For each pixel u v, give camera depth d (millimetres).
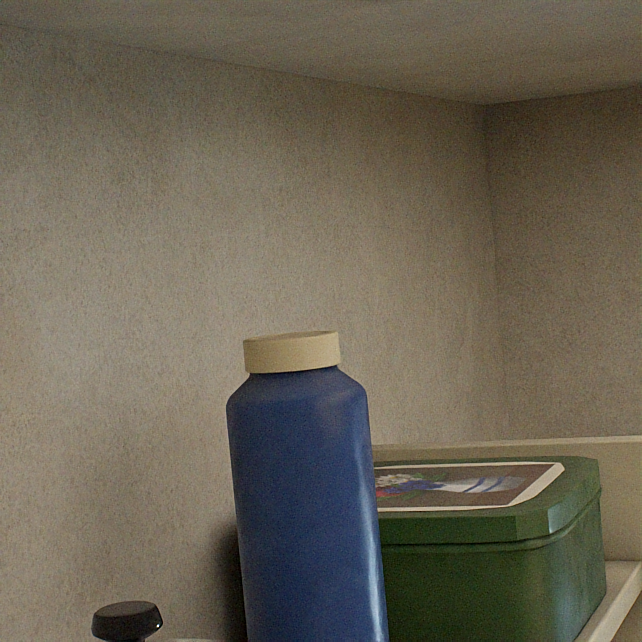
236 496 897
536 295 1888
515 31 1137
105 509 947
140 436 996
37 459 877
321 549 871
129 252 997
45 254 899
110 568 948
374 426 1433
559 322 1882
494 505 1028
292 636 876
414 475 1176
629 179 1835
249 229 1184
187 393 1064
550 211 1872
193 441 1069
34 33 903
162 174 1049
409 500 1074
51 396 895
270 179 1231
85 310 939
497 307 1897
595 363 1871
